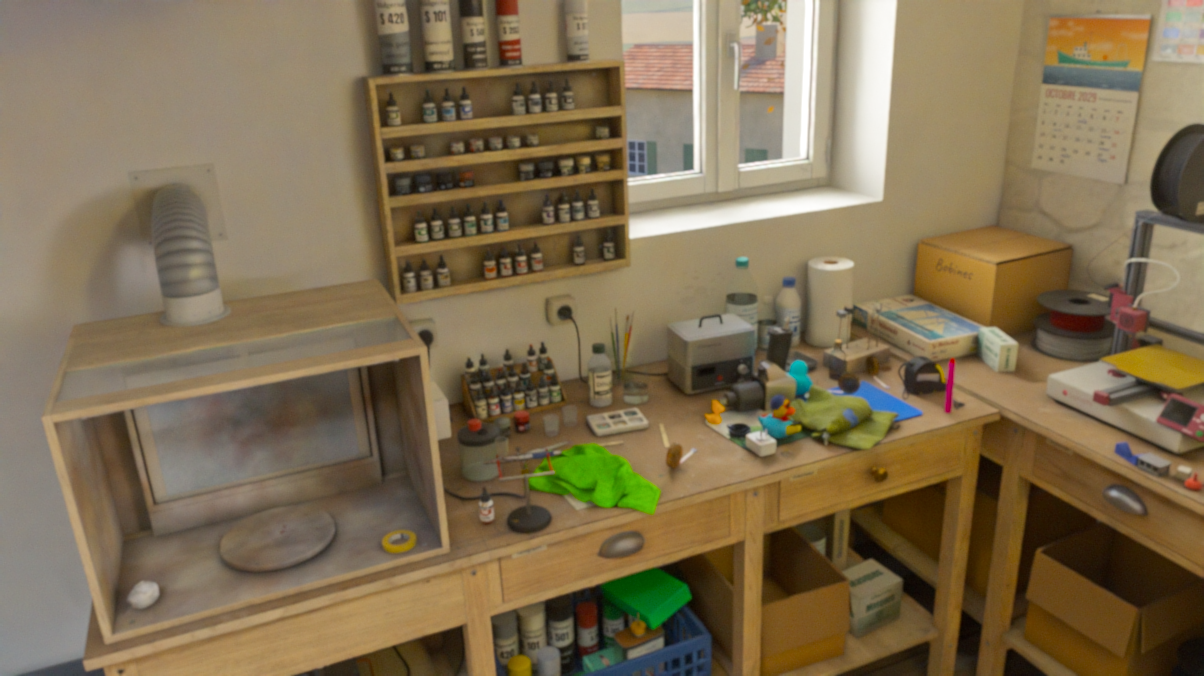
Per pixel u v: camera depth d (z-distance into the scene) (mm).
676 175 2565
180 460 1693
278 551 1605
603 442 2017
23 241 1768
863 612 2291
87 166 1773
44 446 1897
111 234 1826
